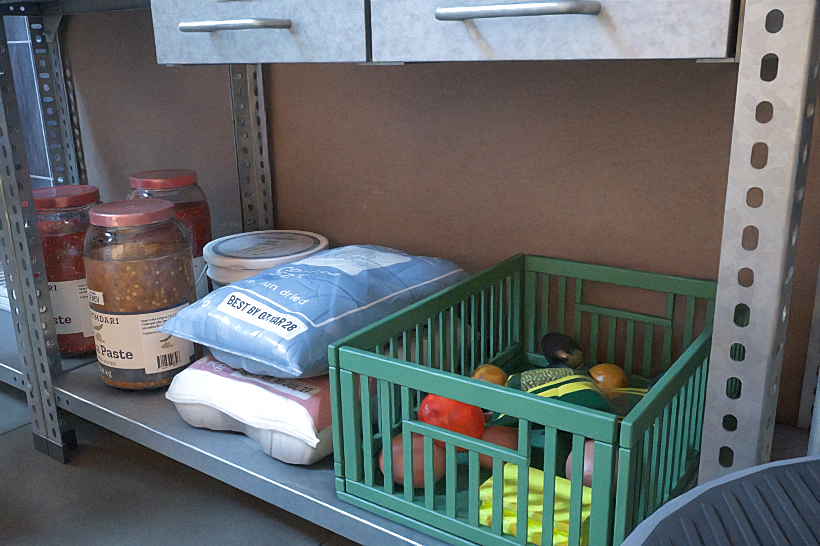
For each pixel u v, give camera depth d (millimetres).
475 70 1065
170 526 947
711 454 514
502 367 1030
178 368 1045
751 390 487
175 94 1457
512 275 1025
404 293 948
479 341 1178
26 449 1140
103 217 981
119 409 991
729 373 493
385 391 706
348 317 873
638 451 597
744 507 262
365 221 1254
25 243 1002
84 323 1150
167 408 991
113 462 1098
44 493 1025
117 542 918
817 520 252
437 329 1021
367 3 593
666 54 467
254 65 1284
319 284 889
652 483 651
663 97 923
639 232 983
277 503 821
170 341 1029
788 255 463
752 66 440
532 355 1062
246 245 1199
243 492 1016
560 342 992
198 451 887
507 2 520
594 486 599
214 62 705
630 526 603
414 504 720
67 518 968
